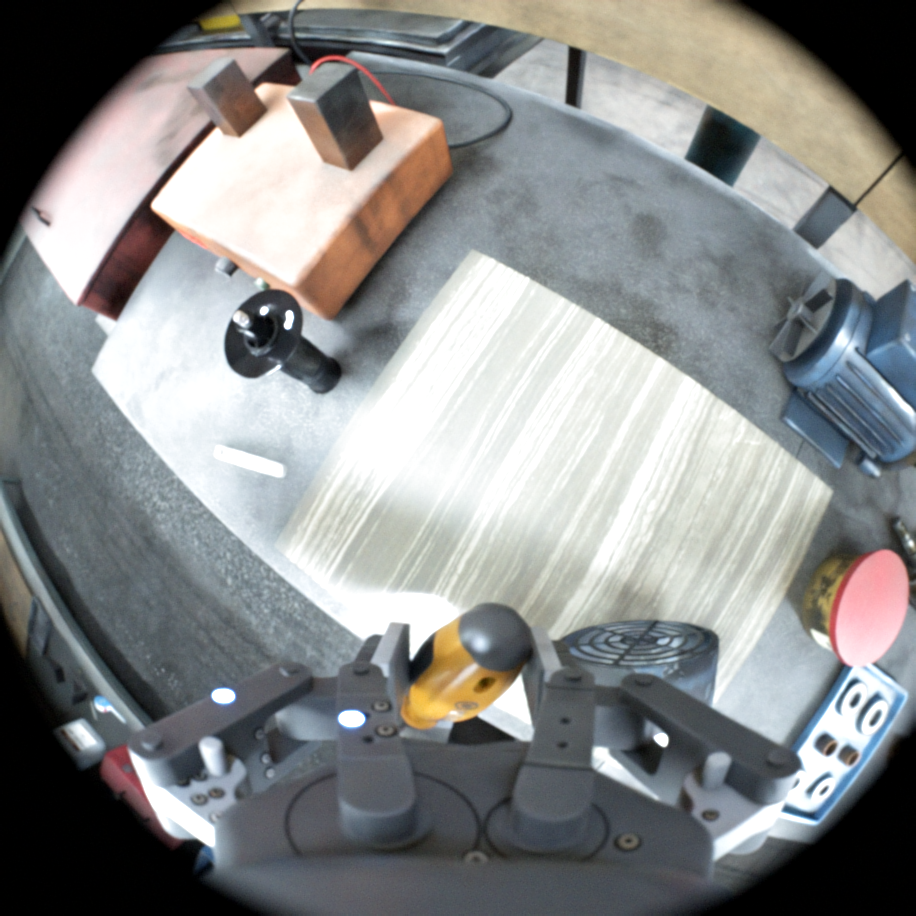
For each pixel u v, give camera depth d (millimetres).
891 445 298
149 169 445
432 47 512
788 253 416
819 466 386
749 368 405
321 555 416
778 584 375
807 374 321
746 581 379
